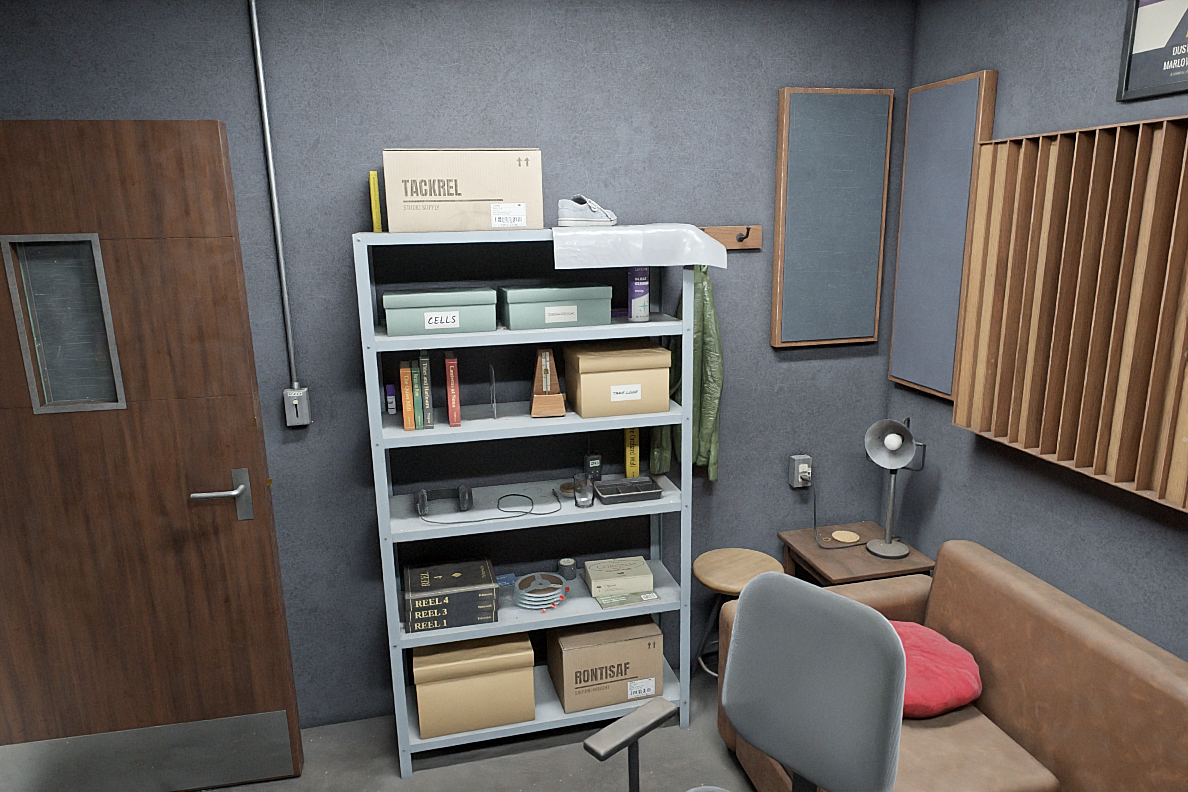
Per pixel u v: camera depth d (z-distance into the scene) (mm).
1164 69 1862
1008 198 2243
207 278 2148
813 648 1592
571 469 2812
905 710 2098
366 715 2836
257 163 2349
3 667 2284
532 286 2469
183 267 2130
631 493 2539
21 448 2158
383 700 2839
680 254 2334
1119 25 1977
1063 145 2041
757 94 2666
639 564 2762
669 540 2972
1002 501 2500
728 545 3039
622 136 2590
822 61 2695
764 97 2675
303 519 2622
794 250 2767
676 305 2767
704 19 2568
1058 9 2153
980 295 2363
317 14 2298
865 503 3148
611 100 2555
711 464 2764
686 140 2644
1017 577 2201
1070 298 2082
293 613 2686
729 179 2710
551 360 2468
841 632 1539
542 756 2624
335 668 2768
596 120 2558
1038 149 2162
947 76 2604
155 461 2232
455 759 2618
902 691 1475
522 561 2847
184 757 2450
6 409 2129
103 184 2049
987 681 2233
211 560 2327
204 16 2232
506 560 2831
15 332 2090
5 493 2177
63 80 2186
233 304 2176
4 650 2274
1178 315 1795
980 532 2609
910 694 2096
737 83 2642
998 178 2272
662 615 3039
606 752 1607
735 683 1724
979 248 2357
